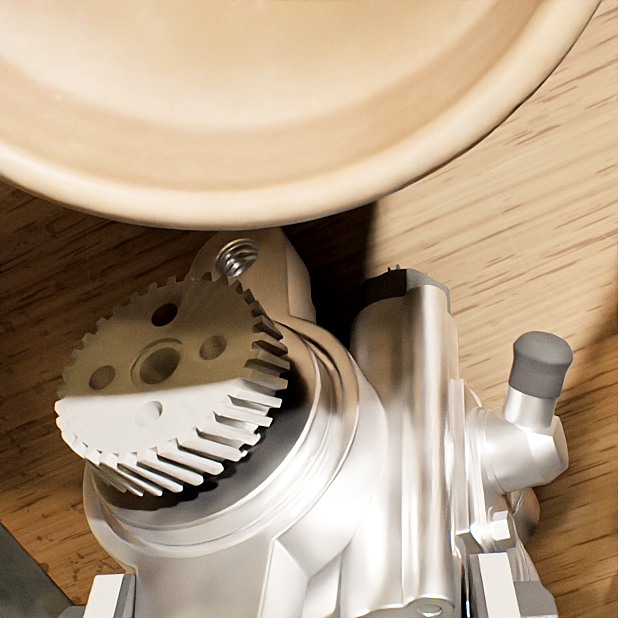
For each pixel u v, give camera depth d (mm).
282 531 235
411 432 252
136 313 253
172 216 185
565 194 285
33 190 187
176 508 240
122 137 193
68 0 203
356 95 191
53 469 349
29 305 321
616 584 344
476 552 250
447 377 262
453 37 184
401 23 193
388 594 233
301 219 183
